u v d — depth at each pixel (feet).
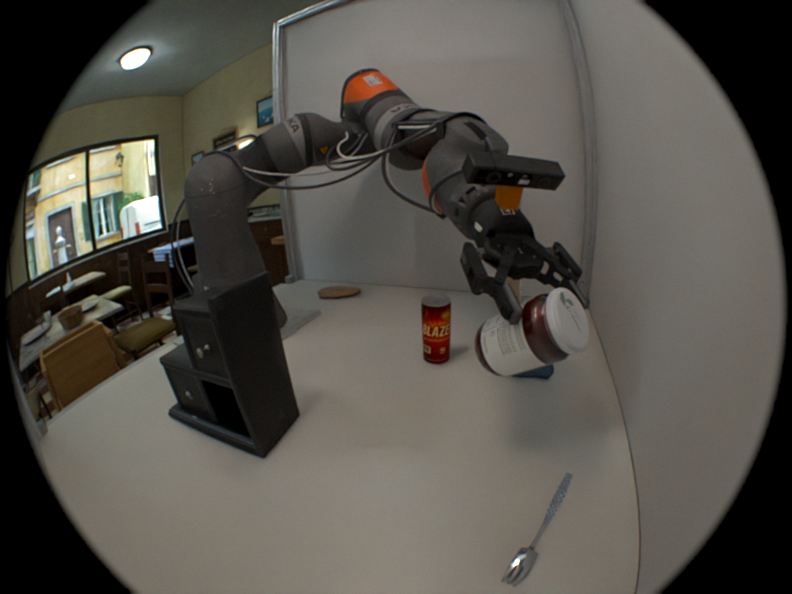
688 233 0.760
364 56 2.594
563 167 2.363
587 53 1.680
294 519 0.964
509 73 2.204
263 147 2.069
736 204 0.421
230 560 0.746
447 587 0.696
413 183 2.955
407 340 2.275
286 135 2.013
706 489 0.396
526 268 1.104
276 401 1.360
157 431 1.341
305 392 1.744
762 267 0.323
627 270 1.503
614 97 1.364
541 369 1.752
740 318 0.437
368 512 1.008
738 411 0.374
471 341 2.195
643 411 1.041
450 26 2.181
